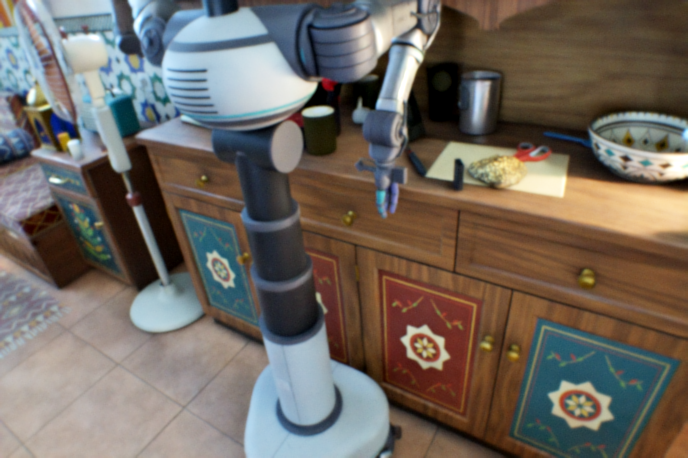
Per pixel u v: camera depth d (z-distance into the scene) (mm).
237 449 1374
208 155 1212
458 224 922
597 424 987
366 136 778
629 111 1006
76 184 1809
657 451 923
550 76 1063
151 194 2021
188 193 1407
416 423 1396
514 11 795
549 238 814
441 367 1183
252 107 620
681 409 839
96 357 1760
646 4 883
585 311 851
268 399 1221
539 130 1109
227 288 1604
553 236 807
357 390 1220
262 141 710
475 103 1070
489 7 814
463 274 980
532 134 1090
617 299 805
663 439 898
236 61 584
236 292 1583
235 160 767
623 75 975
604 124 937
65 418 1520
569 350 926
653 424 894
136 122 1936
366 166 851
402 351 1239
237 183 1250
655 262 727
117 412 1527
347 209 1068
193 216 1476
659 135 919
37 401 1592
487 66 1133
